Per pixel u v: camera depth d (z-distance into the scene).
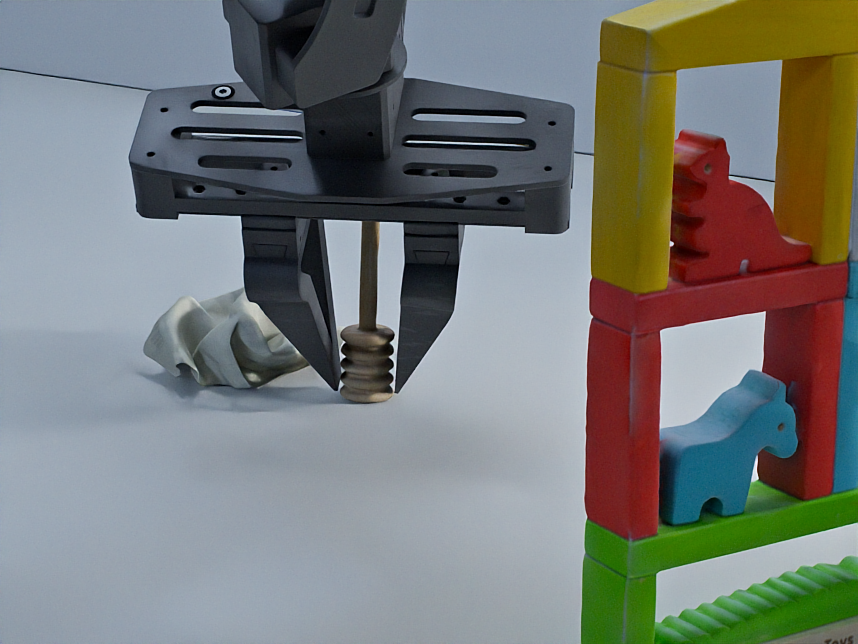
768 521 0.595
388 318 0.930
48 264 0.998
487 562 0.686
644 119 0.540
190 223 1.073
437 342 0.900
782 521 0.598
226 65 1.348
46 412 0.809
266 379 0.848
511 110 0.769
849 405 0.601
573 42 1.225
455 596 0.662
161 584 0.665
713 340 0.911
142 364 0.865
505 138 0.758
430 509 0.727
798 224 0.588
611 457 0.572
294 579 0.671
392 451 0.778
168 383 0.844
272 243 0.771
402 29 0.771
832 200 0.579
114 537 0.699
